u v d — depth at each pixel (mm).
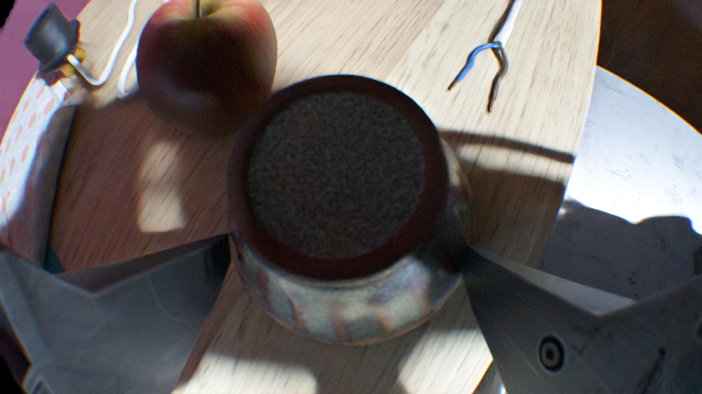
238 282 119
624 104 208
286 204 68
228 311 115
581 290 56
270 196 69
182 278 68
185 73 86
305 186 69
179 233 125
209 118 104
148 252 123
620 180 188
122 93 144
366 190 69
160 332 58
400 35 153
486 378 181
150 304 55
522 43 152
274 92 144
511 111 139
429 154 68
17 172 138
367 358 109
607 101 208
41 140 143
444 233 75
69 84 160
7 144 149
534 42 152
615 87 213
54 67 139
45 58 127
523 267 74
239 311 115
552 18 160
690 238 170
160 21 84
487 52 150
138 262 58
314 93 75
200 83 90
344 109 75
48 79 164
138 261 59
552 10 162
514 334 67
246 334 113
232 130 124
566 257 174
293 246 65
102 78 148
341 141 72
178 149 137
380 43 152
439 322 113
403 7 160
